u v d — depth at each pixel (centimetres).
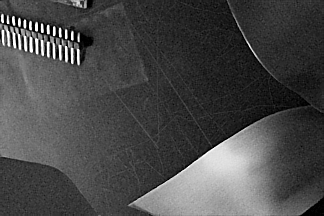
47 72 20.7
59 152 21.1
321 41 13.9
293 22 13.9
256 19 14.2
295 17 13.8
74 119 20.5
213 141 18.3
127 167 19.9
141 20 18.6
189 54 18.1
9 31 20.8
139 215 20.0
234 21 17.2
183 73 18.3
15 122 21.8
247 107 17.5
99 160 20.4
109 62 19.5
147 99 19.1
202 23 17.7
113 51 19.3
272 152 16.3
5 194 5.7
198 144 18.5
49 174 6.4
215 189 17.9
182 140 18.8
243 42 17.2
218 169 17.6
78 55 19.8
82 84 20.1
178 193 19.0
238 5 14.6
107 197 20.5
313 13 13.7
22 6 20.7
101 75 19.7
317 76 14.4
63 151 21.0
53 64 20.5
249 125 17.6
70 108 20.5
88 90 20.0
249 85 17.4
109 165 20.2
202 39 17.8
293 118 16.1
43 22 20.4
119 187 20.2
